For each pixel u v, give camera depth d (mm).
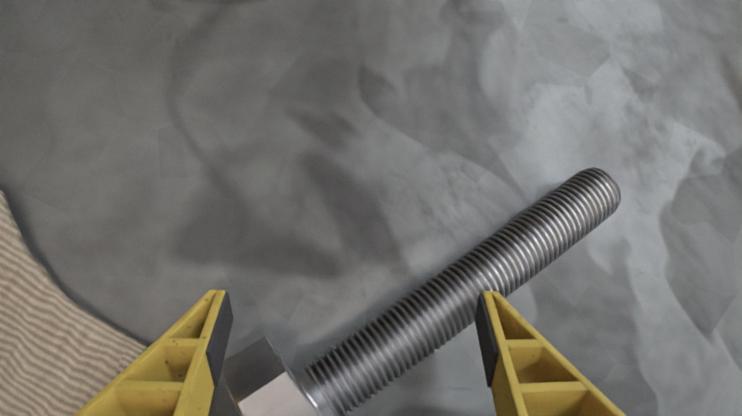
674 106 195
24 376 155
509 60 193
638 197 186
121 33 184
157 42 184
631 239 183
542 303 176
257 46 187
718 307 180
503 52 194
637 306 178
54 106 177
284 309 169
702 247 184
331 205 177
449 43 193
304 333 168
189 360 129
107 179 173
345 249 175
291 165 179
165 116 179
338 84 186
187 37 185
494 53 193
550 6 199
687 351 176
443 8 195
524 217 165
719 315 180
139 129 177
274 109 182
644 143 191
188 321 135
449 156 184
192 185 175
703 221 187
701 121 195
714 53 202
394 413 165
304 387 141
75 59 181
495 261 156
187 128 179
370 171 181
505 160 185
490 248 159
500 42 194
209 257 171
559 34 197
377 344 146
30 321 158
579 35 198
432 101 187
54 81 179
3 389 152
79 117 177
